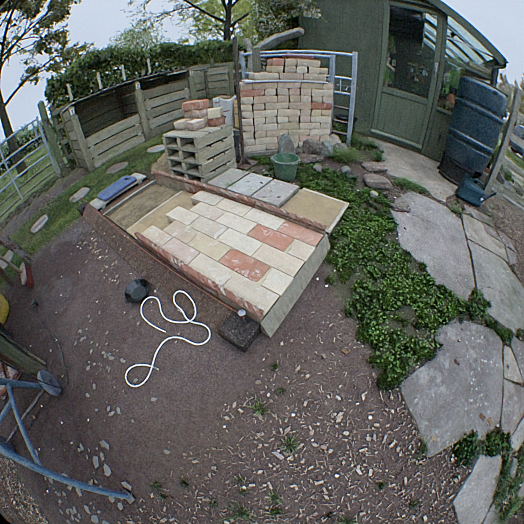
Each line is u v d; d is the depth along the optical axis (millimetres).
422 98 1971
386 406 690
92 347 845
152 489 443
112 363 805
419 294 1012
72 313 963
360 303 1005
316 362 841
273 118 1932
